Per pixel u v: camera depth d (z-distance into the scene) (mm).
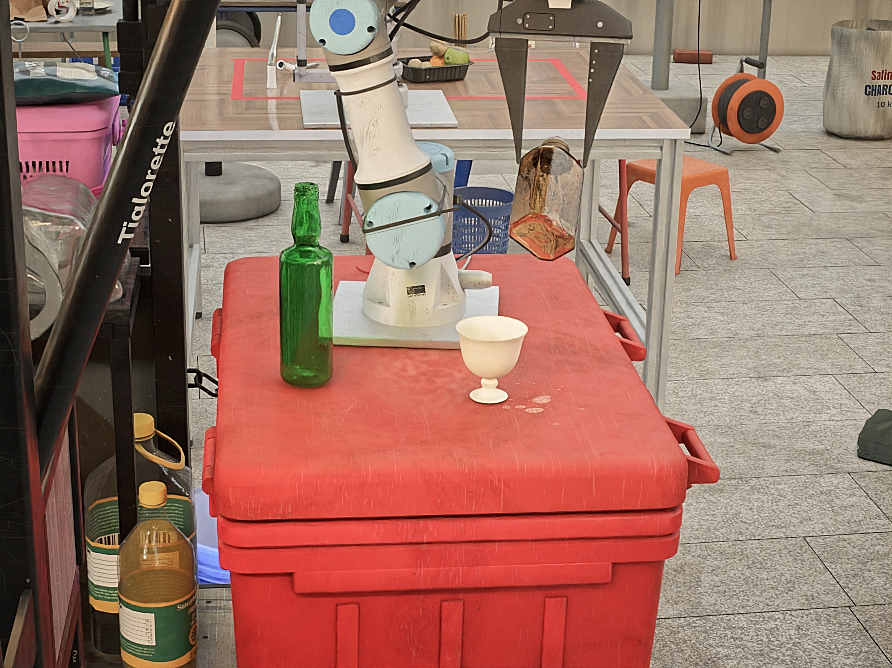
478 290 2169
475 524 1715
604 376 1931
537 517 1723
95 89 2361
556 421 1805
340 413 1812
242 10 7424
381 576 1727
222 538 1703
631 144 3798
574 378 1923
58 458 1238
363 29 1808
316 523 1699
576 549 1740
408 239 1880
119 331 2184
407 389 1880
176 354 2415
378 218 1874
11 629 824
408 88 4123
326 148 3735
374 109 1854
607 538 1744
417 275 2024
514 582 1746
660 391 4020
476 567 1735
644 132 3781
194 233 4679
